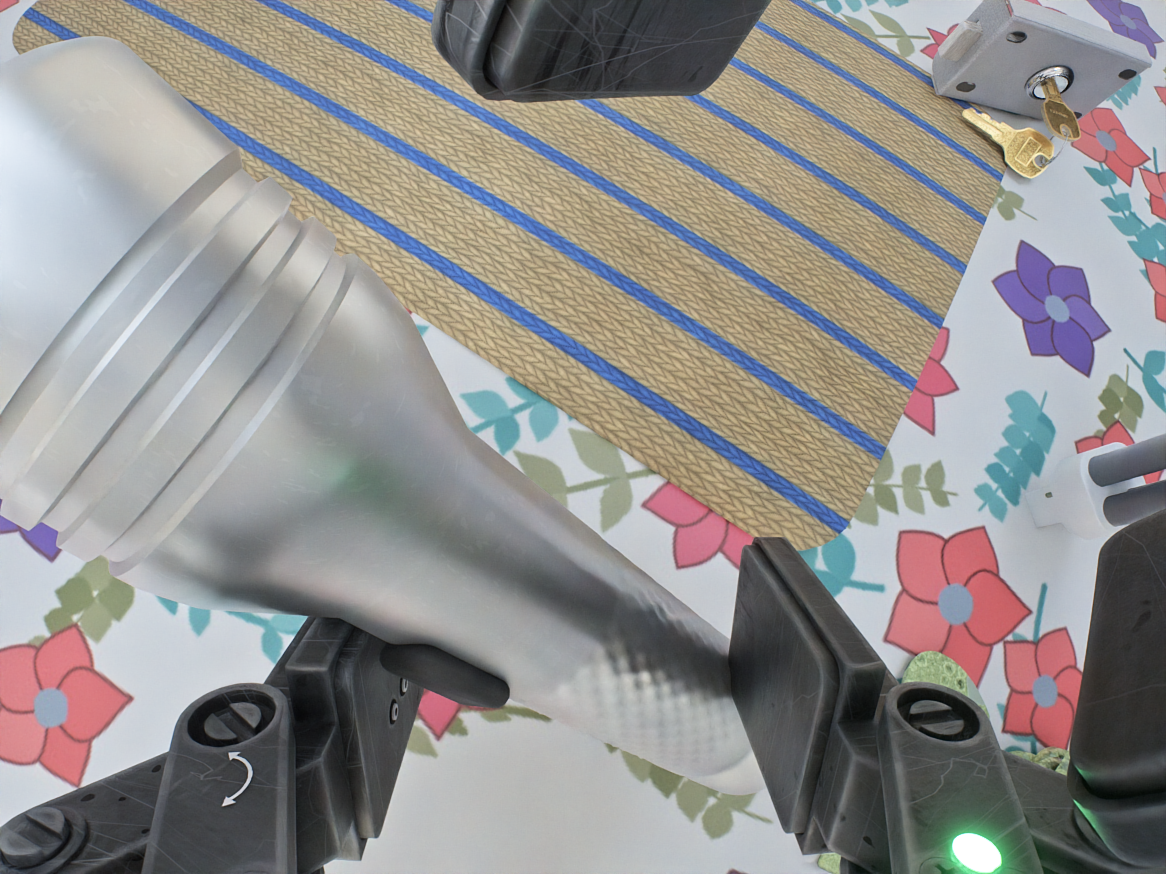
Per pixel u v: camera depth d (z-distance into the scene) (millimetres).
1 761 183
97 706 194
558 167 272
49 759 186
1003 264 293
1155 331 296
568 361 246
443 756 205
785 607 86
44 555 205
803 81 306
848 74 313
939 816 52
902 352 266
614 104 286
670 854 203
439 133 271
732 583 233
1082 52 271
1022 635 240
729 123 291
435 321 245
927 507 250
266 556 54
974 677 232
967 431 263
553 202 266
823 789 74
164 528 50
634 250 264
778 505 239
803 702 78
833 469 246
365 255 249
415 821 198
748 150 288
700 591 230
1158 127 351
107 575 207
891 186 293
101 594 205
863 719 73
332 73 275
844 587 237
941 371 270
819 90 306
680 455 241
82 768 187
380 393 58
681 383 249
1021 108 319
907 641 234
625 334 252
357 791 74
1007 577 246
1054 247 302
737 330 259
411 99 275
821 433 250
